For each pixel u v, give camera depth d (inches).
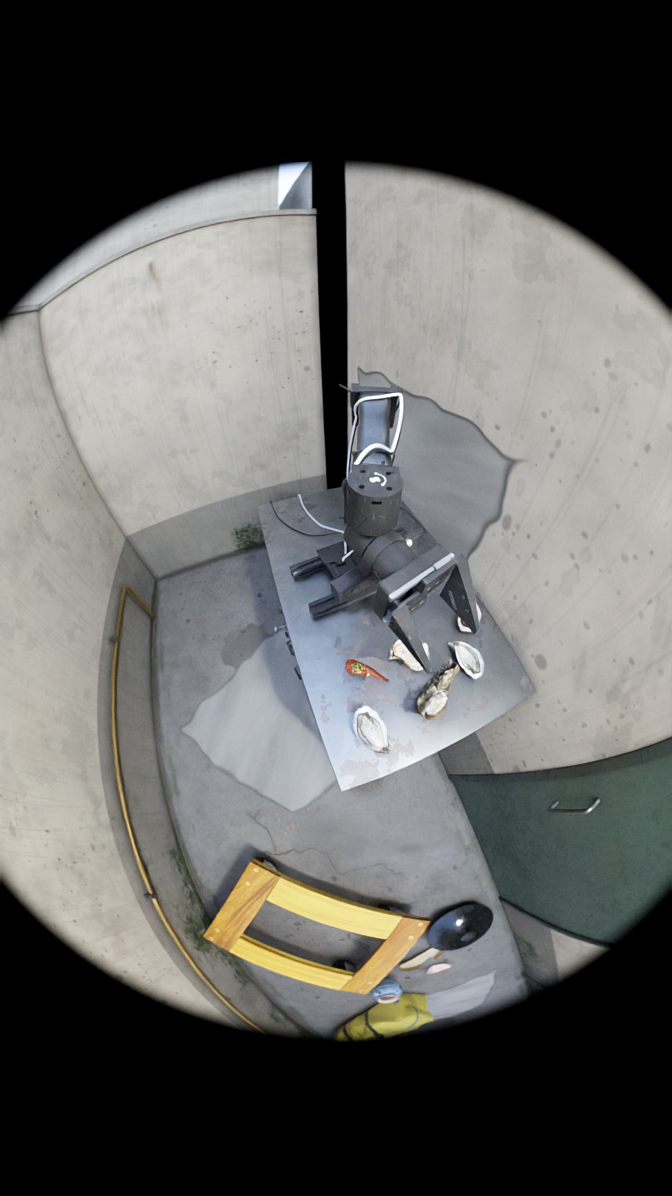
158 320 22.54
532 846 19.39
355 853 36.01
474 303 10.08
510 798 25.09
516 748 23.51
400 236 8.15
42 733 17.54
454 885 29.46
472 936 16.43
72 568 34.14
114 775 28.88
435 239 6.38
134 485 49.07
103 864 13.86
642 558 8.48
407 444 28.97
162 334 25.63
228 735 49.54
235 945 15.76
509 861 24.05
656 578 7.71
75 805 16.81
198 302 23.14
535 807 20.05
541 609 18.00
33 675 19.60
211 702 53.52
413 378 22.19
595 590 12.55
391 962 14.33
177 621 65.50
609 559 10.94
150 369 30.59
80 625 34.22
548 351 8.22
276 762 46.82
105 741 30.90
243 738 49.37
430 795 42.28
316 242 17.44
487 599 24.68
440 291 11.57
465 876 30.40
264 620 65.69
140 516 56.06
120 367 26.48
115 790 27.06
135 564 61.56
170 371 33.18
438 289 11.53
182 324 25.86
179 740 47.94
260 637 63.01
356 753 18.04
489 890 26.89
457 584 12.23
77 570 35.72
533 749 20.69
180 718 50.87
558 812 14.55
